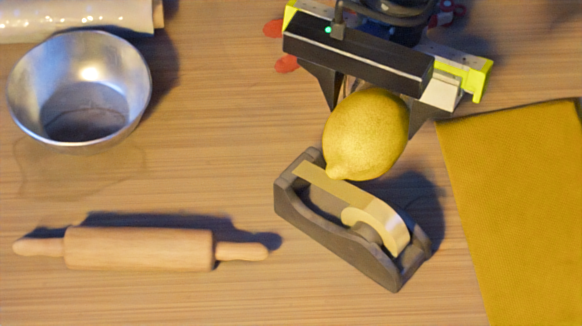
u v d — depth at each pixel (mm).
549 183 1682
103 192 1686
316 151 1642
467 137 1715
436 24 1790
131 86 1747
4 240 1655
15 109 1705
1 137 1726
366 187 1685
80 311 1608
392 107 1540
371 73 1405
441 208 1670
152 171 1700
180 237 1604
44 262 1640
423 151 1710
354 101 1544
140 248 1601
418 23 1413
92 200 1680
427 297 1612
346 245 1608
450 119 1729
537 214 1661
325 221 1621
